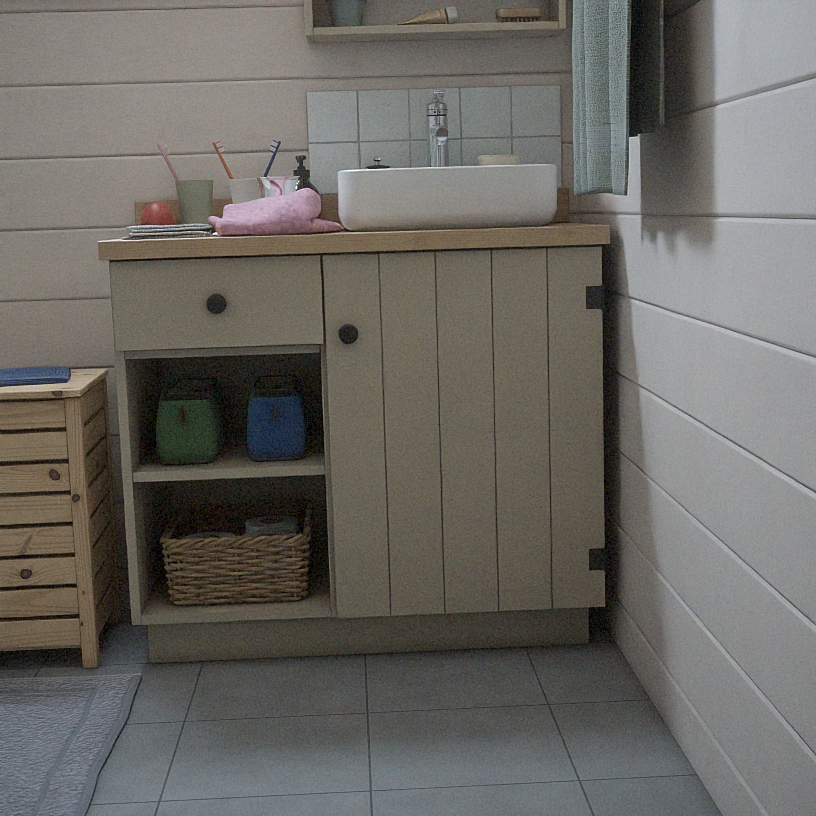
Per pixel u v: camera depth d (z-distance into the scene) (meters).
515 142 2.728
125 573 2.829
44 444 2.414
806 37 1.377
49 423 2.410
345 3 2.579
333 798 1.901
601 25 1.960
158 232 2.361
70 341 2.752
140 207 2.705
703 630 1.881
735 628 1.719
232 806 1.886
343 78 2.704
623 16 1.836
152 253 2.299
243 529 2.747
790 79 1.432
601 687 2.302
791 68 1.426
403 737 2.112
